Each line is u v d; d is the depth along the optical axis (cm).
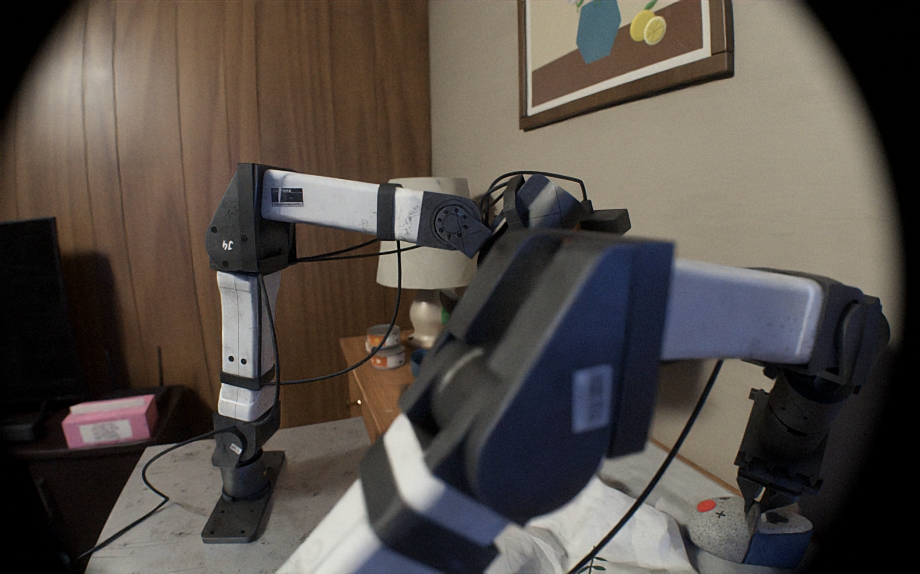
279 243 49.4
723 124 50.4
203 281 135.5
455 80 129.2
